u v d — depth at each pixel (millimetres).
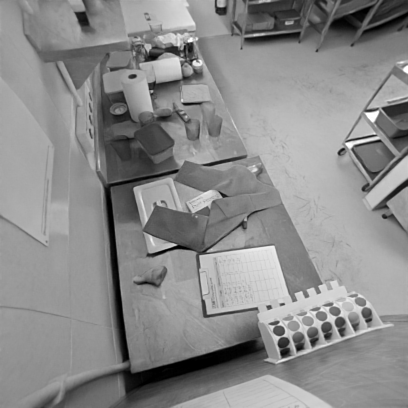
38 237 485
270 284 900
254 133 2501
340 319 483
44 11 795
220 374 537
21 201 452
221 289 891
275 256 953
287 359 442
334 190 2150
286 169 2267
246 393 295
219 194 1062
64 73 835
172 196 1075
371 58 3230
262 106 2710
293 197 2114
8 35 590
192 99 1409
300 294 575
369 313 490
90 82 1315
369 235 1932
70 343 510
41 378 414
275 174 2239
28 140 525
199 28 3344
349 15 3363
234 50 3309
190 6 3081
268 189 1111
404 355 295
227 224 1014
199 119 1349
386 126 1791
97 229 897
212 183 1128
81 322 588
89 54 726
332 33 3585
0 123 444
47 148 616
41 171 559
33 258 455
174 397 414
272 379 326
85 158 946
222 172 1147
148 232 981
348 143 2232
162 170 1172
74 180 777
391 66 3117
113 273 966
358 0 2975
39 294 446
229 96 2797
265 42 3435
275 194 1083
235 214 1032
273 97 2790
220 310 856
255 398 263
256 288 893
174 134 1292
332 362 319
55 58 711
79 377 474
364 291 1712
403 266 1802
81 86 1027
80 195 802
